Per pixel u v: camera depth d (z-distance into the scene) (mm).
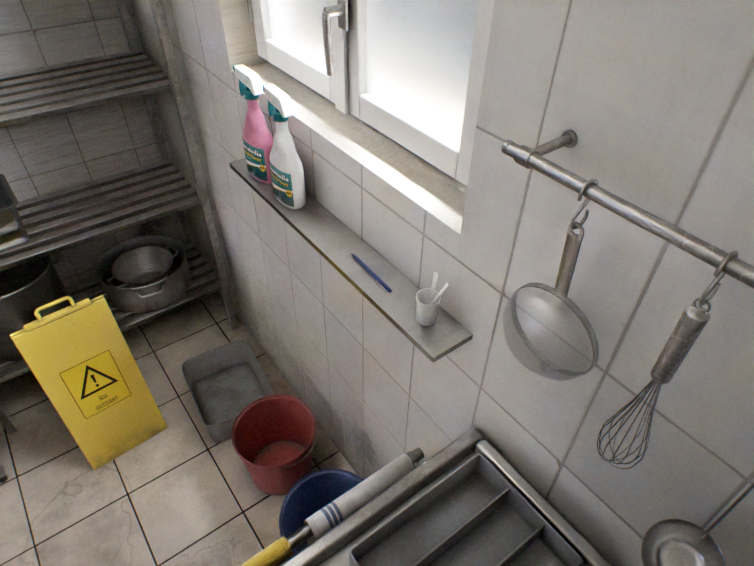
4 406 2159
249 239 1905
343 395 1738
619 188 624
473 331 985
